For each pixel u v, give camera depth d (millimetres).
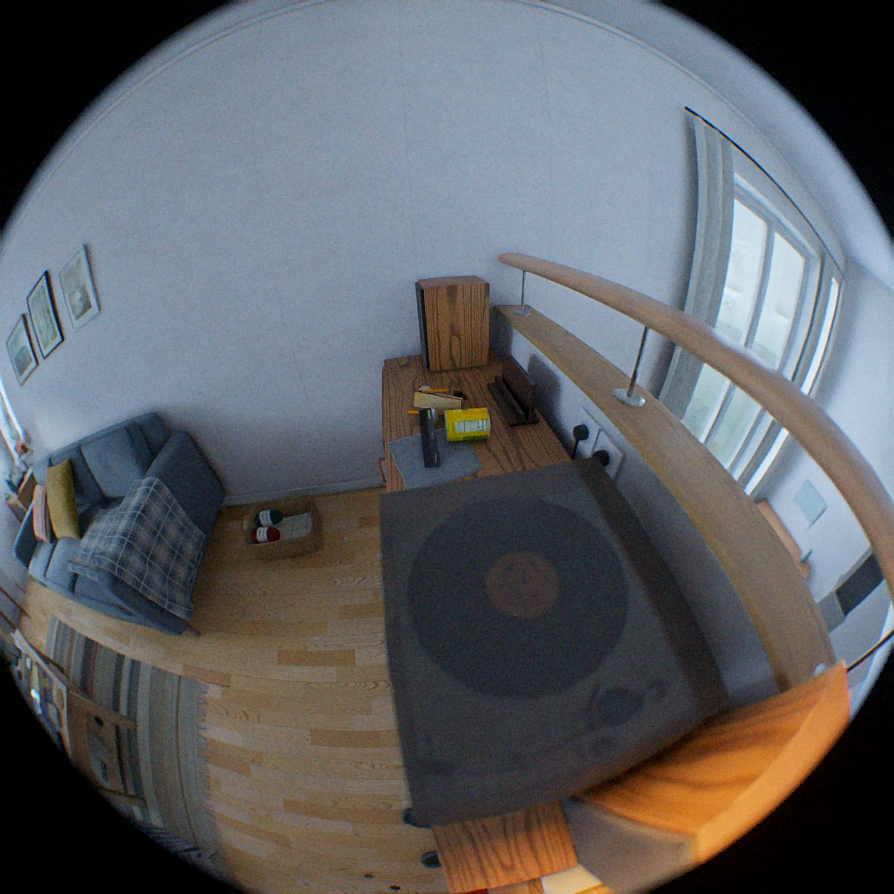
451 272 1017
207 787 339
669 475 397
